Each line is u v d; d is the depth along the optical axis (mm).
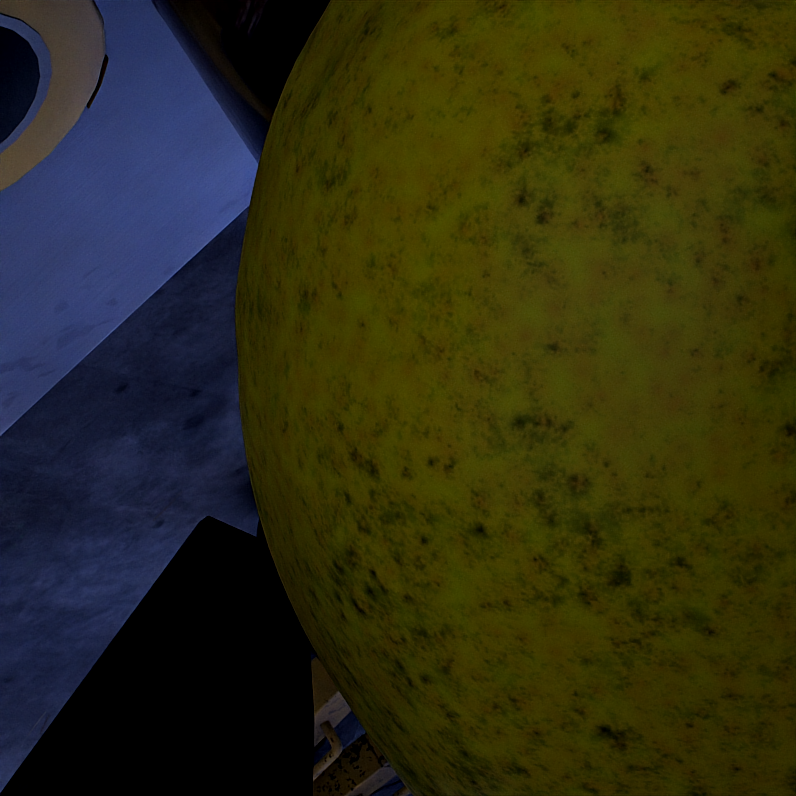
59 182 382
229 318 2209
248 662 158
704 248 109
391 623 127
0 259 393
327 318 123
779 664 115
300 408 127
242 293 138
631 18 112
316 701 3144
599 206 110
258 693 157
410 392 117
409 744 137
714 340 109
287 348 128
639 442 111
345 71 123
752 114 109
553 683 122
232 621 159
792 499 110
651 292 110
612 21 112
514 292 112
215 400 2354
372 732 145
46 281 408
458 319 114
